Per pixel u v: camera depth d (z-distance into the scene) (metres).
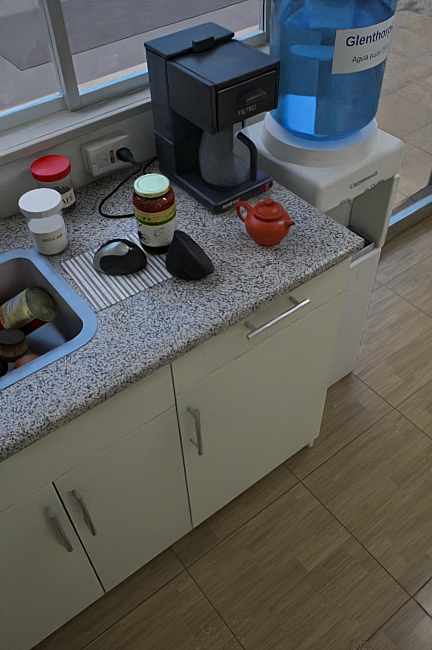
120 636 1.583
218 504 1.708
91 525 1.241
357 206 1.708
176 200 1.403
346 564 1.696
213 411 1.362
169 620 1.607
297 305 1.251
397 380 2.140
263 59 1.199
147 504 1.429
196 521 1.680
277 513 1.807
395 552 1.715
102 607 1.635
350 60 1.238
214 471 1.558
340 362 2.030
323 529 1.768
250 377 1.377
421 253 2.614
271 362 1.399
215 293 1.182
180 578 1.682
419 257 2.596
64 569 1.360
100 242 1.303
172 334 1.109
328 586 1.656
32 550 1.226
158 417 1.229
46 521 1.195
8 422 0.984
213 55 1.219
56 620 1.490
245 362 1.321
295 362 1.479
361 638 1.563
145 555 1.597
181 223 1.341
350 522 1.781
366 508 1.810
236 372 1.322
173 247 1.170
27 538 1.188
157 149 1.423
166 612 1.621
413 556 1.706
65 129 1.344
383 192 1.600
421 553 1.711
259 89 1.189
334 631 1.576
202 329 1.116
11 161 1.296
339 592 1.644
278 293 1.190
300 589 1.652
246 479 1.729
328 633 1.573
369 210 1.676
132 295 1.184
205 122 1.197
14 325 1.205
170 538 1.636
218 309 1.151
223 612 1.617
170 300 1.172
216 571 1.693
